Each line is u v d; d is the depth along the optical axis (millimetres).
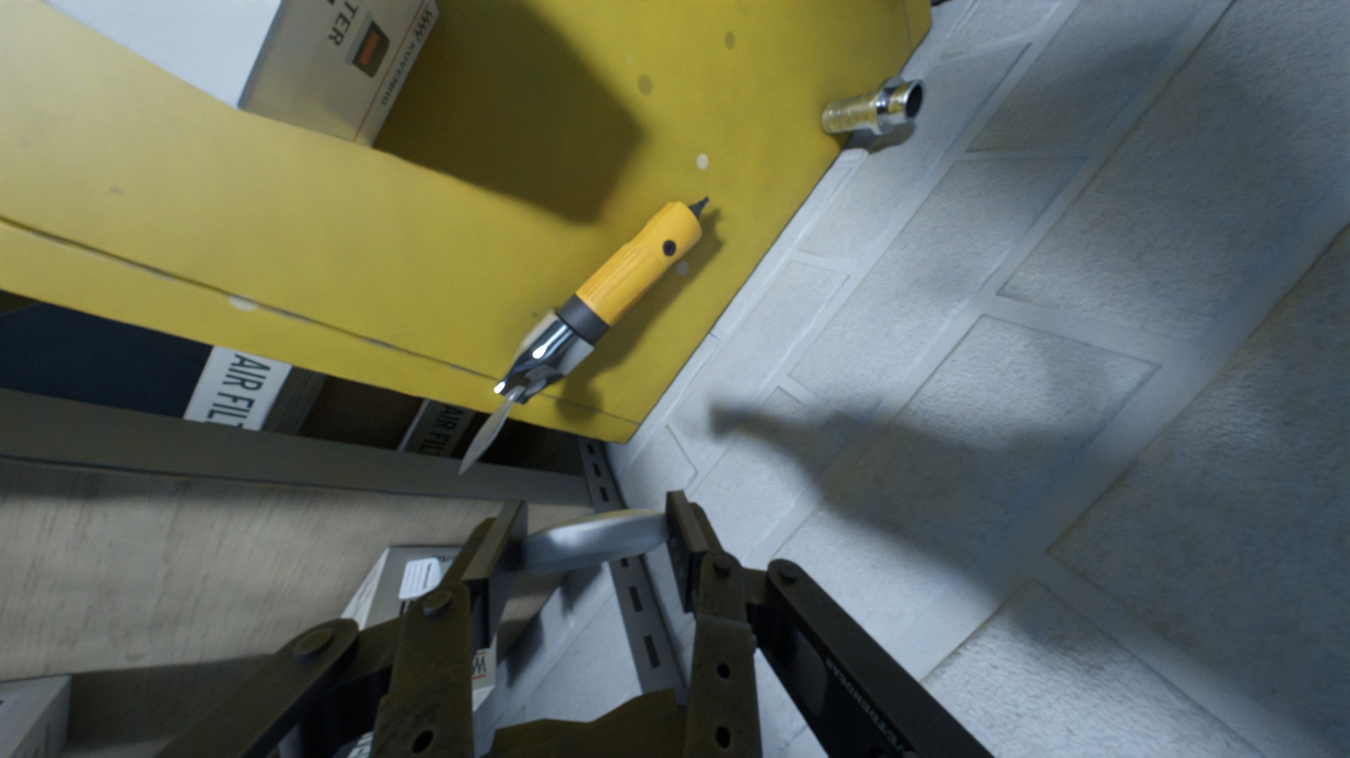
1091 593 120
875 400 204
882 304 226
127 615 157
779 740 167
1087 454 135
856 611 168
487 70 167
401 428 576
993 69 237
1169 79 162
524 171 198
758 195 292
